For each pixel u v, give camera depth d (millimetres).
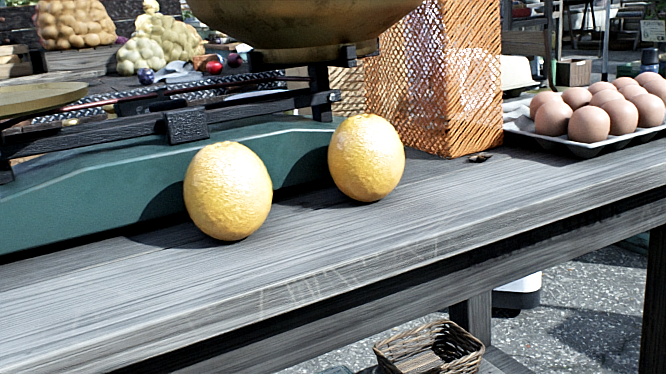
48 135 559
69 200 506
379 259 470
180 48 2726
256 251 489
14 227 491
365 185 548
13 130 1718
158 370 465
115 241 539
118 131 547
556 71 5913
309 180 615
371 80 911
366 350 1811
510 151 714
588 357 1682
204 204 477
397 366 1216
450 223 511
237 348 495
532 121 755
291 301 439
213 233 493
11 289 463
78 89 507
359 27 565
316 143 608
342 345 548
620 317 1865
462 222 511
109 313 407
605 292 2020
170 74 2151
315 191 630
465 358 1130
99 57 2586
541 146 707
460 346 1225
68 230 512
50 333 388
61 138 525
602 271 2166
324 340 536
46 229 503
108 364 383
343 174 551
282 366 521
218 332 416
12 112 452
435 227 505
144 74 1997
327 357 1794
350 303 541
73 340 377
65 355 368
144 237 542
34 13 3118
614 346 1721
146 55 2425
